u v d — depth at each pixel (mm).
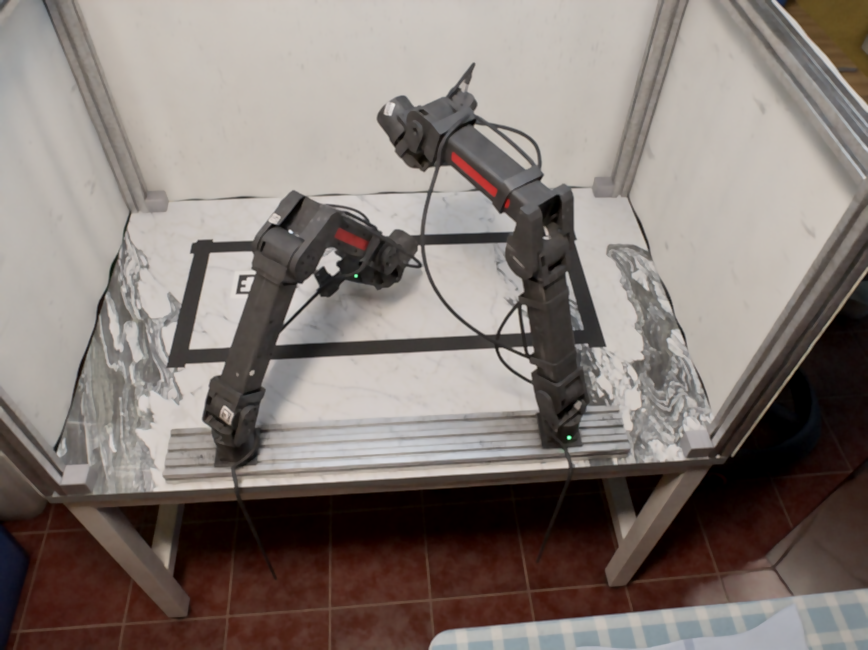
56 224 1221
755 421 1110
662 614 874
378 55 1365
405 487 1207
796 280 979
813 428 1938
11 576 1657
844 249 808
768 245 1049
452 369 1304
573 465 1177
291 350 1323
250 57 1342
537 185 927
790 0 1989
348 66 1374
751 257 1098
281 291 1002
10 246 1063
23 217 1099
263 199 1609
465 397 1263
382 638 1661
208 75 1370
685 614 874
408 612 1702
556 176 1638
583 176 1644
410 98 1443
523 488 1929
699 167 1264
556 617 1703
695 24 1257
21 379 1072
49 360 1166
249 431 1081
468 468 1169
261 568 1764
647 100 1450
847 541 1517
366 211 1590
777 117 1010
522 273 961
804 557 1667
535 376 1095
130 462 1160
